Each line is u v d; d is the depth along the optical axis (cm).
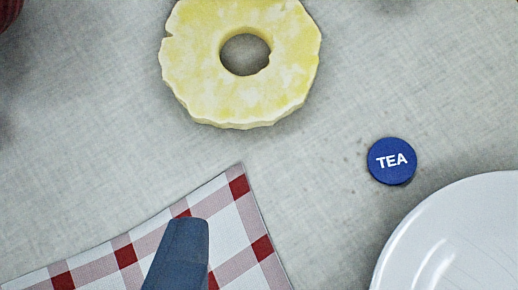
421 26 41.7
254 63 41.2
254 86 39.6
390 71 41.0
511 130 40.1
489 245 37.9
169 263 17.1
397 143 39.7
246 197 39.2
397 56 41.2
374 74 41.0
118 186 39.5
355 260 38.4
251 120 39.2
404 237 37.0
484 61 41.1
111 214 39.2
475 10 41.9
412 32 41.6
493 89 40.7
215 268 38.2
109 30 41.8
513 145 39.9
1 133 40.4
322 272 38.3
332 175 39.6
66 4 42.2
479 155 39.8
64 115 40.6
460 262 37.6
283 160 39.8
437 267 37.4
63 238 38.9
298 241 38.7
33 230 39.0
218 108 39.3
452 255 37.6
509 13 41.8
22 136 40.3
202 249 19.1
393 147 39.6
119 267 38.3
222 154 39.9
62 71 41.2
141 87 40.9
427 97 40.6
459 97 40.6
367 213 39.0
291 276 38.2
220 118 39.2
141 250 38.5
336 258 38.4
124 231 38.9
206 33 40.4
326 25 41.8
